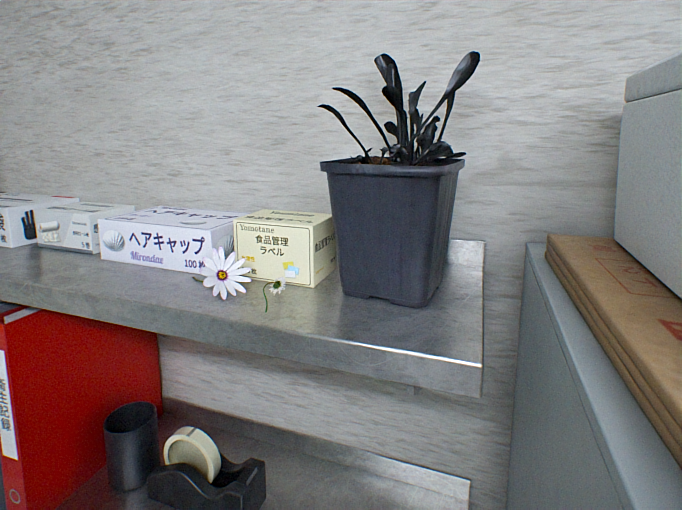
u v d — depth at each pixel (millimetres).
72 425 606
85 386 623
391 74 466
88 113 745
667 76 292
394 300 419
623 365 224
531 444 382
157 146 701
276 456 680
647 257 318
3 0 775
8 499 564
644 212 326
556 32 473
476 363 312
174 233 518
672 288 273
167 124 686
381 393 623
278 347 373
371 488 618
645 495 153
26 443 546
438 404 593
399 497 602
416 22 525
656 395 185
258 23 601
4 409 536
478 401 572
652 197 310
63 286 473
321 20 568
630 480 160
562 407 266
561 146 489
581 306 303
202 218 570
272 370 688
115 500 601
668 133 284
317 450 676
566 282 350
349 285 440
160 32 664
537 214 509
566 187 493
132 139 718
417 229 389
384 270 415
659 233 295
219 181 667
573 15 464
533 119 495
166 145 694
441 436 599
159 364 779
